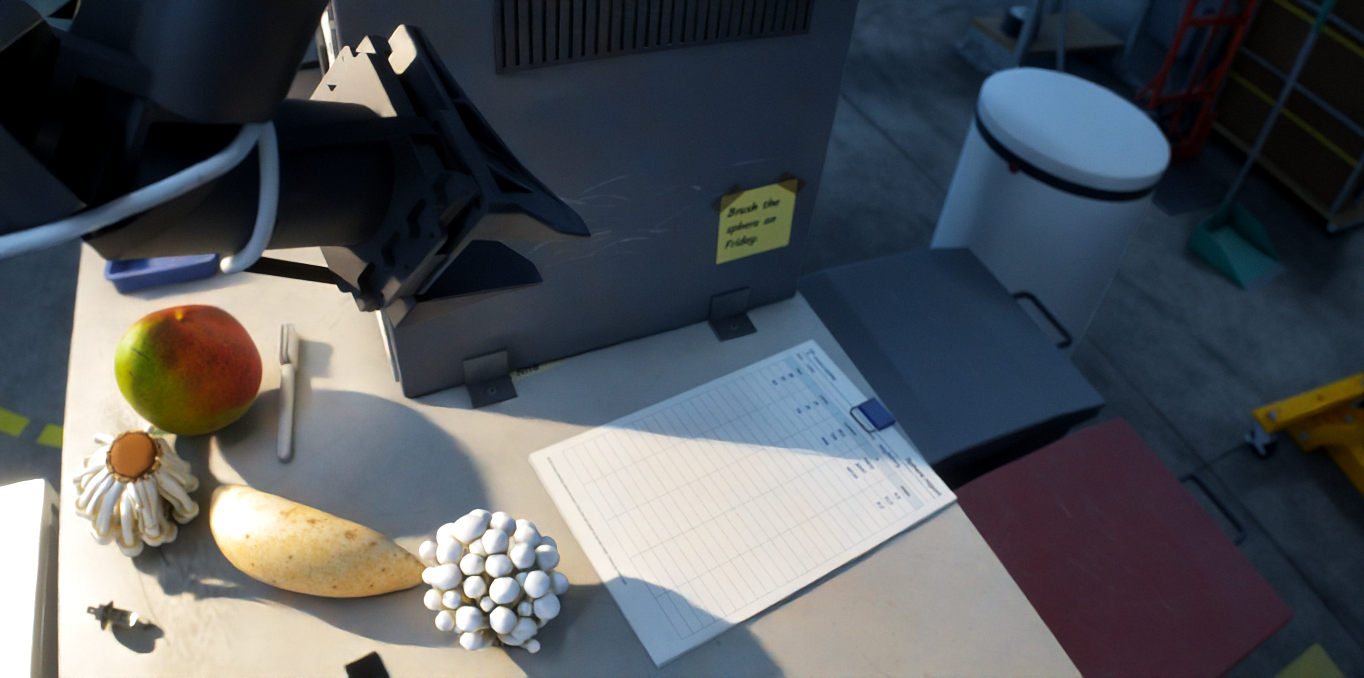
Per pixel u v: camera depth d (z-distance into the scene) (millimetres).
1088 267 1410
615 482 702
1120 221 1348
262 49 229
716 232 769
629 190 693
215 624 575
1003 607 650
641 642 606
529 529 583
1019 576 921
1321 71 2440
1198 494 1714
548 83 595
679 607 627
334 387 745
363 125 301
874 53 3017
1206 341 2077
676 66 631
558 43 576
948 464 1046
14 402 1584
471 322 714
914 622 636
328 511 656
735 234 778
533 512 677
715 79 654
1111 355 2002
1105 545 949
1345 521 1684
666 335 830
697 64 638
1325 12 1888
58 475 1478
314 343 780
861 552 674
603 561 649
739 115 689
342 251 345
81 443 668
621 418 749
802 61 678
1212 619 883
